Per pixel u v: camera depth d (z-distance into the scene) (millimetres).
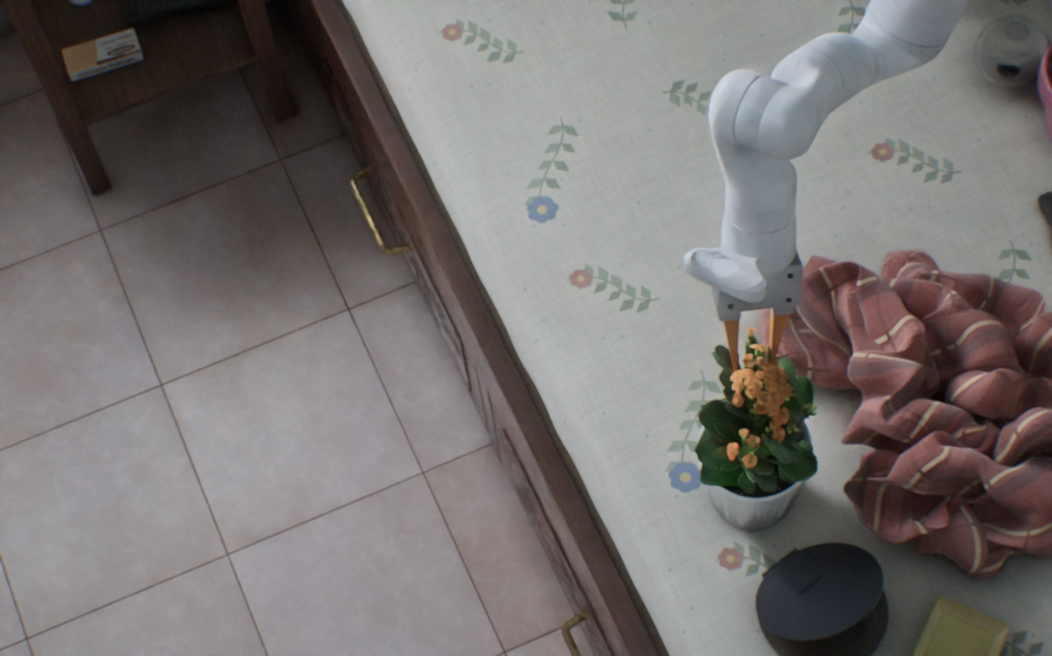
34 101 3380
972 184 2574
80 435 3075
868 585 2238
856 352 2388
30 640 2922
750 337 2219
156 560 2969
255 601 2928
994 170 2582
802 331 2444
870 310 2394
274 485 3014
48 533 3001
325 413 3065
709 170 2622
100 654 2905
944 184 2577
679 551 2363
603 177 2631
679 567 2356
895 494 2365
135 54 3157
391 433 3042
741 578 2342
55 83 3028
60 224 3260
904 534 2317
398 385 3080
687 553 2360
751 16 2731
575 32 2737
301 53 3391
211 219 3245
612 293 2544
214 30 3192
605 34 2734
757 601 2284
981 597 2312
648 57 2714
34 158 3325
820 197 2586
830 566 2280
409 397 3069
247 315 3156
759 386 2137
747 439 2155
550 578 2914
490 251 2604
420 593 2917
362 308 3148
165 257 3217
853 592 2237
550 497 2540
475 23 2751
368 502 2990
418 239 2805
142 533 2991
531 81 2707
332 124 3318
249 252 3211
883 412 2330
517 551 2938
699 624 2324
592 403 2469
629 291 2544
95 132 3342
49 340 3159
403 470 3011
